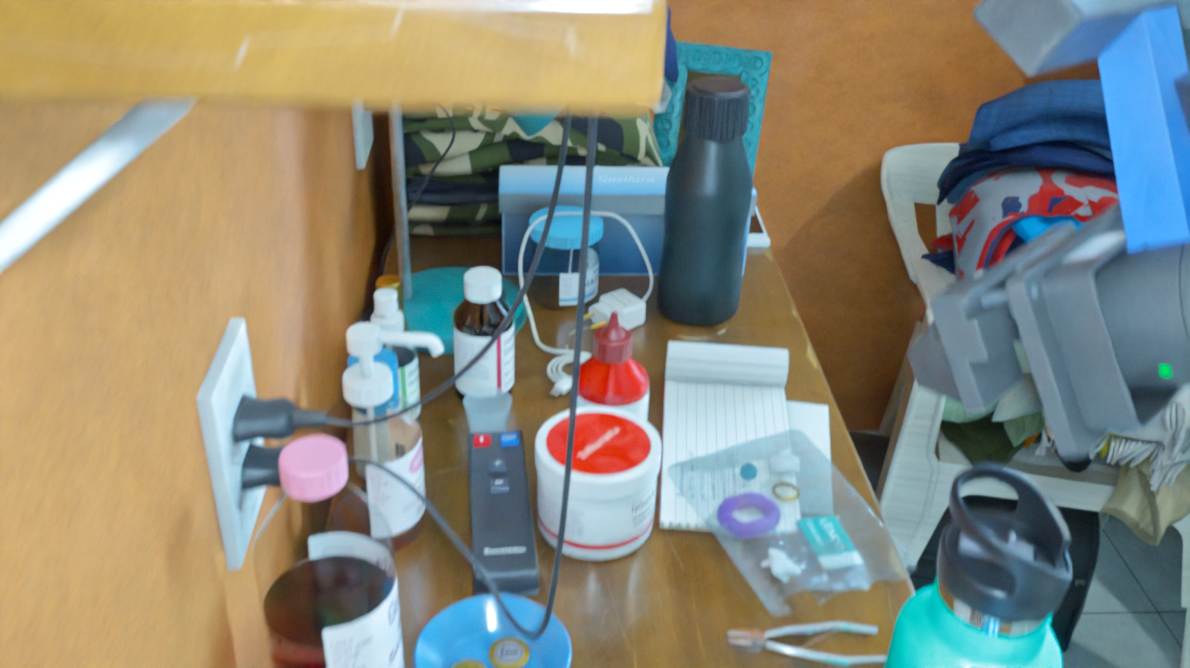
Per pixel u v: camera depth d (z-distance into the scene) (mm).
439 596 771
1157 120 378
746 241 1171
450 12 168
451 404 969
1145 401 409
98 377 437
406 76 172
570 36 171
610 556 804
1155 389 406
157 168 508
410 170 1194
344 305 1048
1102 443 1527
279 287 765
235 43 168
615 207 1138
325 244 945
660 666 725
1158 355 385
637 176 1168
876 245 2107
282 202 775
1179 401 1487
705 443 923
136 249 480
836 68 1919
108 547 448
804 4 1857
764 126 1967
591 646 737
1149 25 373
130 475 474
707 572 801
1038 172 1629
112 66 169
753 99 1363
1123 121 386
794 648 733
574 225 1086
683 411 962
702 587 788
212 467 594
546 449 794
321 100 174
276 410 621
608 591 781
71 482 411
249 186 680
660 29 171
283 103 174
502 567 769
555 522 800
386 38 169
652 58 173
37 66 168
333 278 986
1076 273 383
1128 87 381
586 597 775
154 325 504
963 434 1710
